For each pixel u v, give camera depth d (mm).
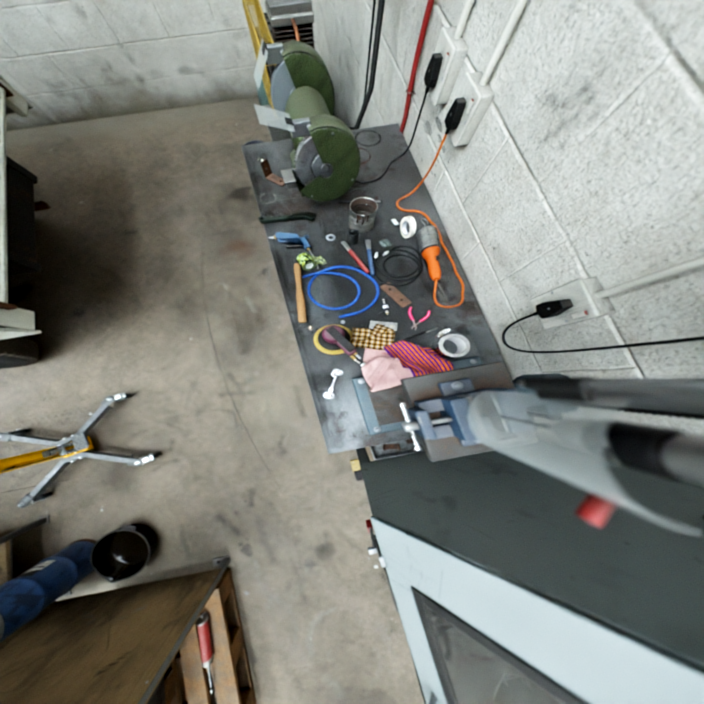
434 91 636
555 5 380
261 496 1472
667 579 236
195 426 1550
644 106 324
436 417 373
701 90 281
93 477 1492
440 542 338
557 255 492
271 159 865
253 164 861
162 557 1409
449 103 646
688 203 313
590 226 423
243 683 1278
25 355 1415
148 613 1097
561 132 422
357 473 1349
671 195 325
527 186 510
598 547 286
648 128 327
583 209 426
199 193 1886
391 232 808
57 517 1449
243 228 1827
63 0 1441
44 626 1128
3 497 1470
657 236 349
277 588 1379
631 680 198
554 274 509
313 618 1352
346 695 1286
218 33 1677
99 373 1616
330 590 1378
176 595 1174
